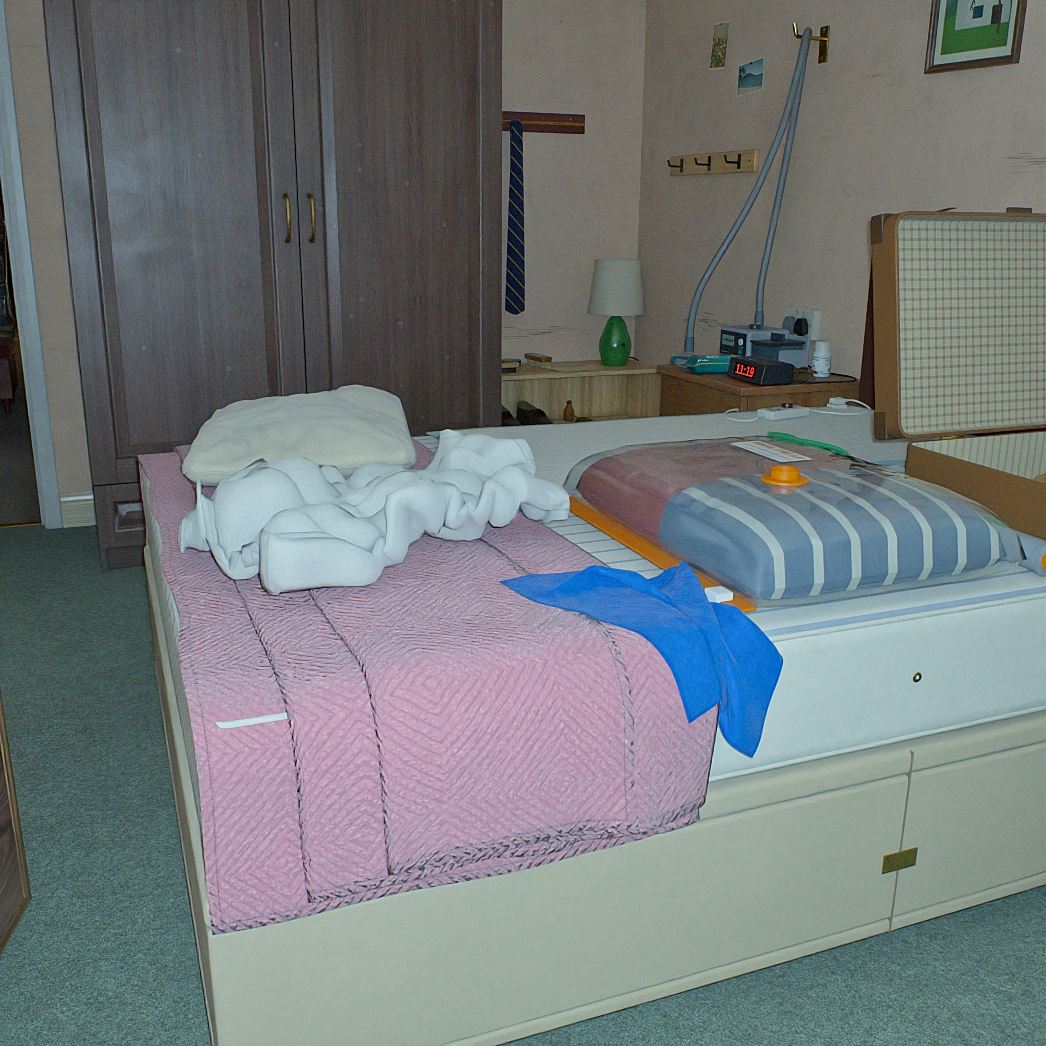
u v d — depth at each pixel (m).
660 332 4.123
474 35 3.203
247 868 1.125
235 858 1.118
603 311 3.993
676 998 1.495
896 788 1.464
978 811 1.542
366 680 1.135
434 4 3.131
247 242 3.117
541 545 1.582
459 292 3.395
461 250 3.361
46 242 3.448
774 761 1.386
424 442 2.388
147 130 2.940
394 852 1.142
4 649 2.663
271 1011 1.188
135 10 2.850
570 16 3.882
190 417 3.190
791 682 1.355
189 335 3.126
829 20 3.021
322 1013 1.214
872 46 2.869
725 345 3.253
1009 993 1.505
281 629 1.275
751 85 3.402
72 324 3.542
